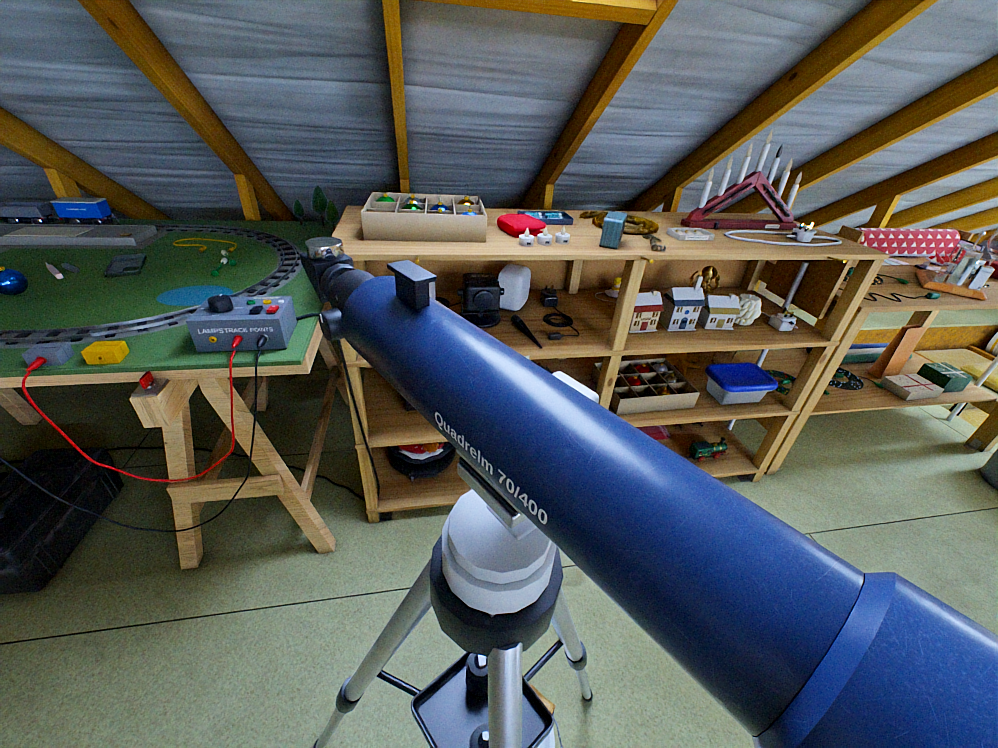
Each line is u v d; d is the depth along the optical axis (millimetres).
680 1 1044
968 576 1395
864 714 121
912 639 127
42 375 753
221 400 975
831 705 125
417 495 1450
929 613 134
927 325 2133
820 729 125
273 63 1171
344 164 1728
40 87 1219
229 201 2009
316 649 1104
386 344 300
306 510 1219
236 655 1082
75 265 1139
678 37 1156
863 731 120
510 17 1062
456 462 1588
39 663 1043
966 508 1641
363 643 1123
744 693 145
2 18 993
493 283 1234
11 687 1000
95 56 1118
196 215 2148
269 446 1104
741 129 1511
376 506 1387
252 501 1473
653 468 187
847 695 124
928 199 2460
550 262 1505
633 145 1698
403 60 1190
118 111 1338
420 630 1158
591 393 292
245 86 1255
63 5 969
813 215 2555
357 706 1009
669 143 1698
